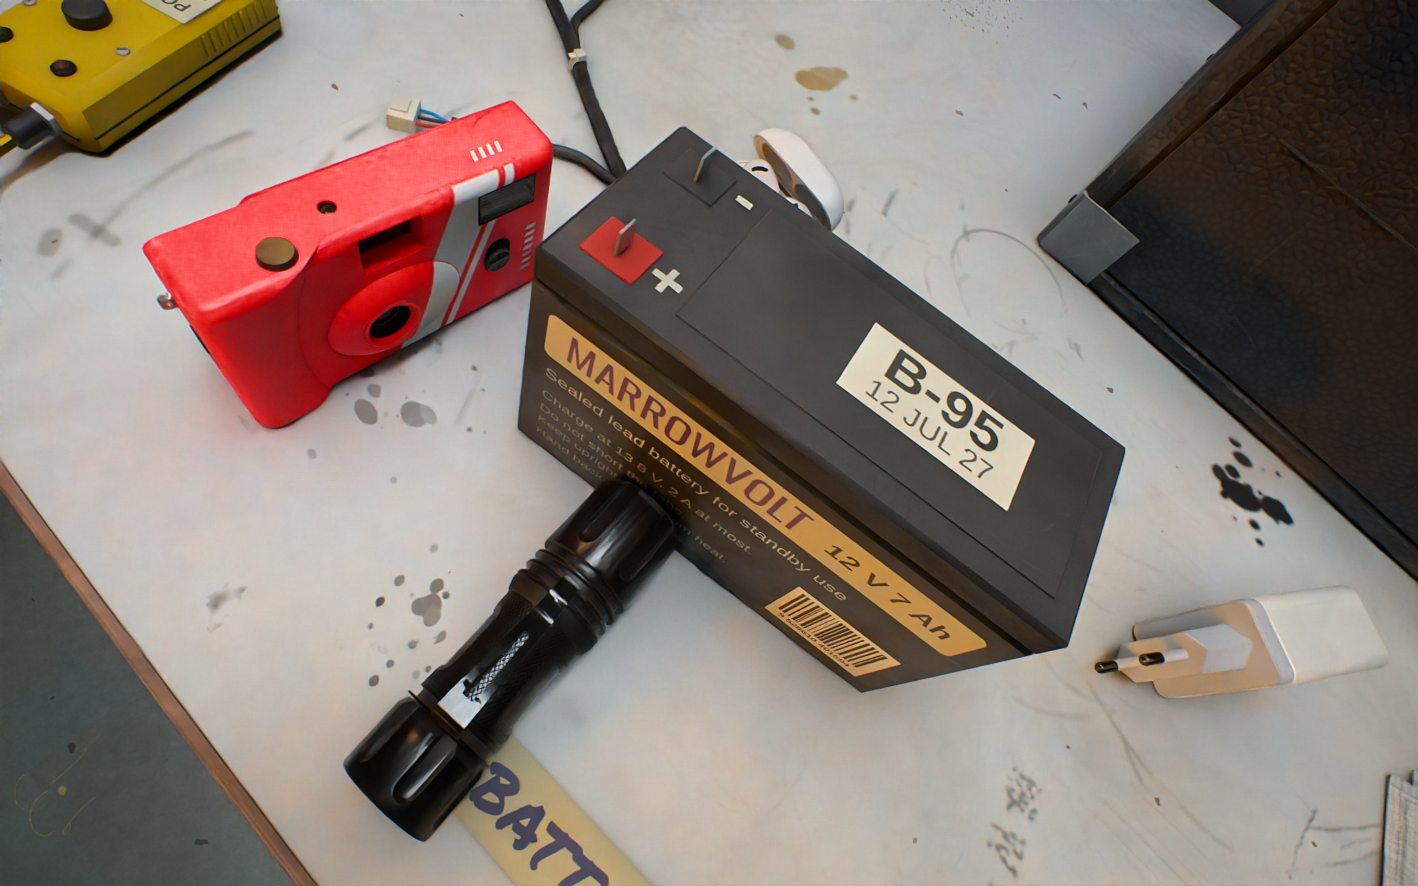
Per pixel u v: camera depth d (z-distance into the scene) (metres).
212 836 0.781
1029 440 0.169
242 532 0.199
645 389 0.171
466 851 0.180
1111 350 0.340
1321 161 0.264
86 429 0.200
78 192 0.231
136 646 0.180
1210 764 0.252
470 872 0.179
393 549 0.209
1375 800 0.265
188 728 0.175
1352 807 0.261
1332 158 0.262
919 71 0.405
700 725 0.210
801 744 0.216
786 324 0.165
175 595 0.188
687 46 0.355
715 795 0.203
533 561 0.195
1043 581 0.152
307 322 0.192
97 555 0.187
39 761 0.768
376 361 0.231
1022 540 0.156
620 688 0.209
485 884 0.178
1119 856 0.228
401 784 0.159
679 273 0.163
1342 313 0.287
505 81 0.309
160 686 0.178
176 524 0.195
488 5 0.328
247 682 0.184
